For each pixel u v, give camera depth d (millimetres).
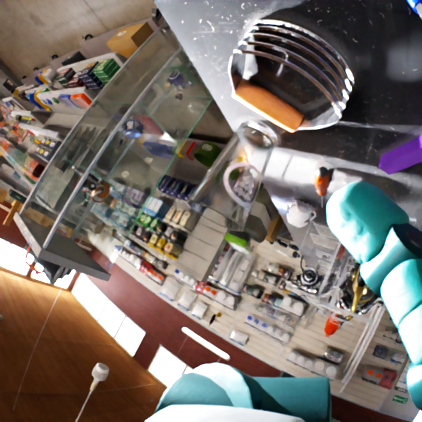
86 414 3213
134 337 6884
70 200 897
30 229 948
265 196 2092
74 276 8762
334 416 4069
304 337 3749
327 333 3425
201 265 2324
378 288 63
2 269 6333
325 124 250
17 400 2437
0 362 2954
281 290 4280
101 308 7829
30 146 1875
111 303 7719
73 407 3193
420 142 233
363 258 69
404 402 3584
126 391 4726
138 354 6496
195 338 5214
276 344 3860
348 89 233
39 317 5519
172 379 5874
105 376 2318
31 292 6508
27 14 1978
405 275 53
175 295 4872
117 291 7823
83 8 1672
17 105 2534
